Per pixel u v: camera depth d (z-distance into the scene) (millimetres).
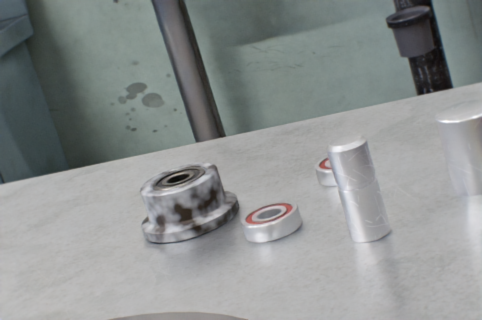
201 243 981
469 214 879
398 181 985
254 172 1115
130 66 3375
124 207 1128
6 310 965
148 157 1263
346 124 1173
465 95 1151
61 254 1054
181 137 3418
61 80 3435
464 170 906
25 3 3376
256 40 3270
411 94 3230
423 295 777
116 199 1158
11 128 3114
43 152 3259
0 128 3059
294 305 819
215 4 3259
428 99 1172
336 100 3281
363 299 797
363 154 867
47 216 1170
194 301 874
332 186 1019
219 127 3199
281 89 3304
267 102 3326
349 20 3195
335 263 866
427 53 2891
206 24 3284
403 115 1147
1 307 975
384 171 1017
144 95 3397
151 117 3416
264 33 3258
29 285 1004
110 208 1137
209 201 1006
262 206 979
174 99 3382
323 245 903
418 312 757
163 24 3104
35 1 3367
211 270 920
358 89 3257
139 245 1019
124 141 3461
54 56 3414
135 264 979
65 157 3380
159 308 880
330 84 3269
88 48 3383
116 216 1109
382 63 3217
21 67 3233
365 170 869
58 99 3458
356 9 3181
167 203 999
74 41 3385
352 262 859
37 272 1028
